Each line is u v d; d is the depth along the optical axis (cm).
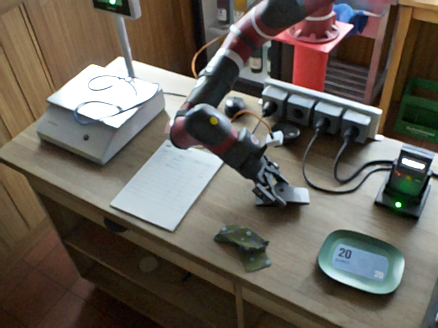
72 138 137.8
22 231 218.0
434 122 264.7
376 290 99.5
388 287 99.9
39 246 229.4
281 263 107.5
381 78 279.0
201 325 181.9
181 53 293.7
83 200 126.9
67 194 130.7
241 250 110.2
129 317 198.4
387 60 282.2
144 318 197.6
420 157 105.7
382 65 293.2
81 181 131.7
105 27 228.3
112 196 126.6
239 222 117.1
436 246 107.7
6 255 213.2
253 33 126.6
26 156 141.3
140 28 252.3
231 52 129.2
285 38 175.3
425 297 98.6
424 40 267.2
